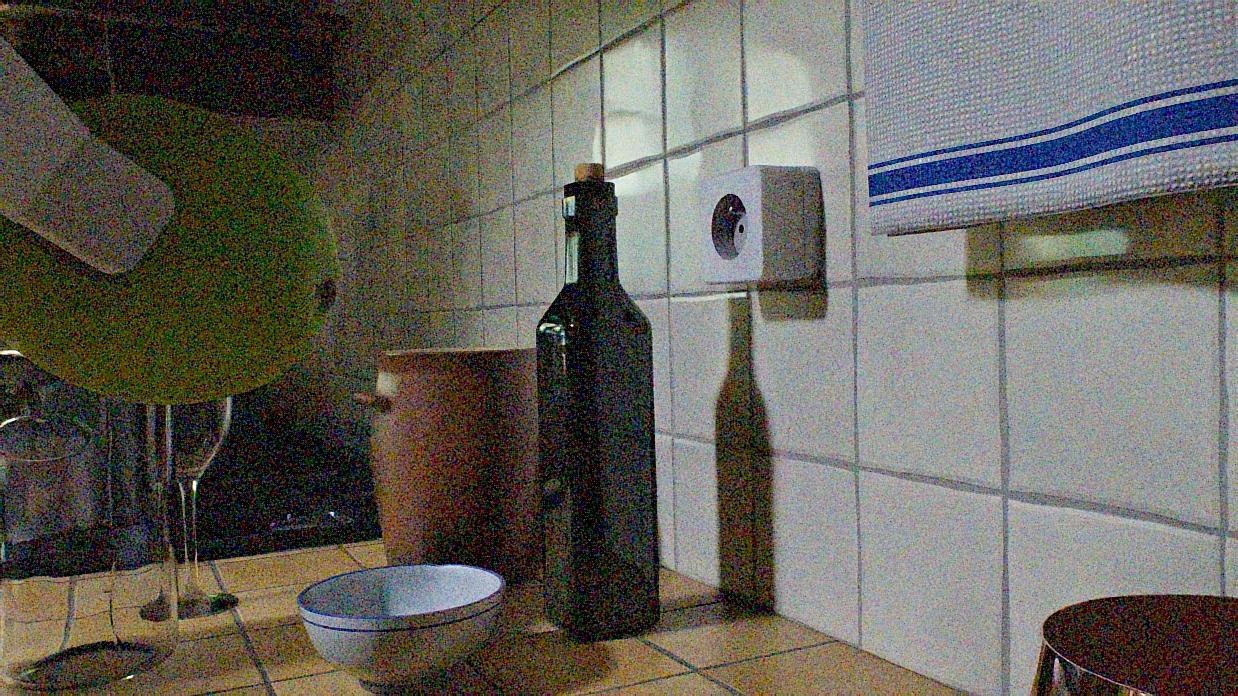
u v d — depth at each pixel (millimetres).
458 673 538
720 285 671
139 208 170
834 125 561
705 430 695
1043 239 439
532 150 954
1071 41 364
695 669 535
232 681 535
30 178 159
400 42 1353
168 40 1634
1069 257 428
